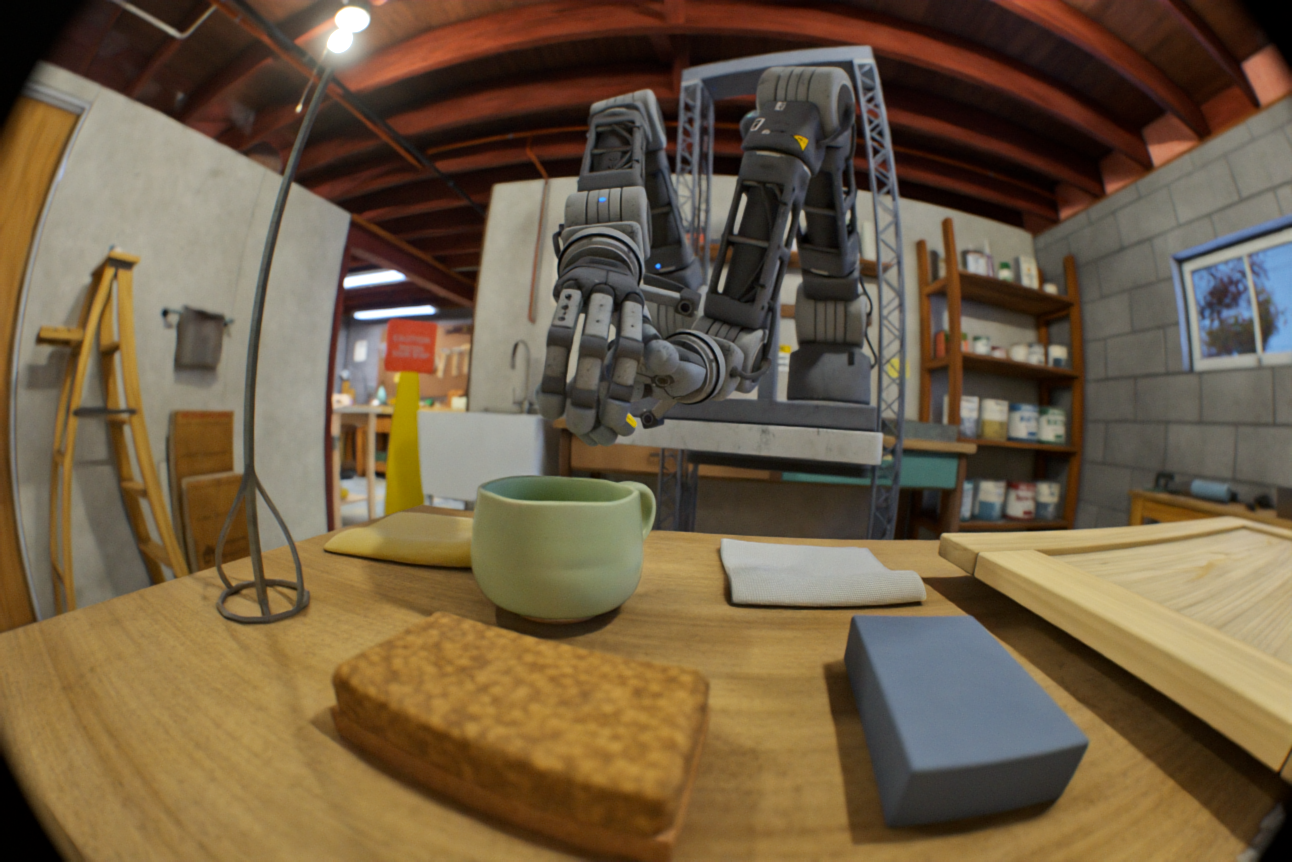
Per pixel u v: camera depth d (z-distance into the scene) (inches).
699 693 5.24
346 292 165.75
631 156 16.88
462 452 64.23
